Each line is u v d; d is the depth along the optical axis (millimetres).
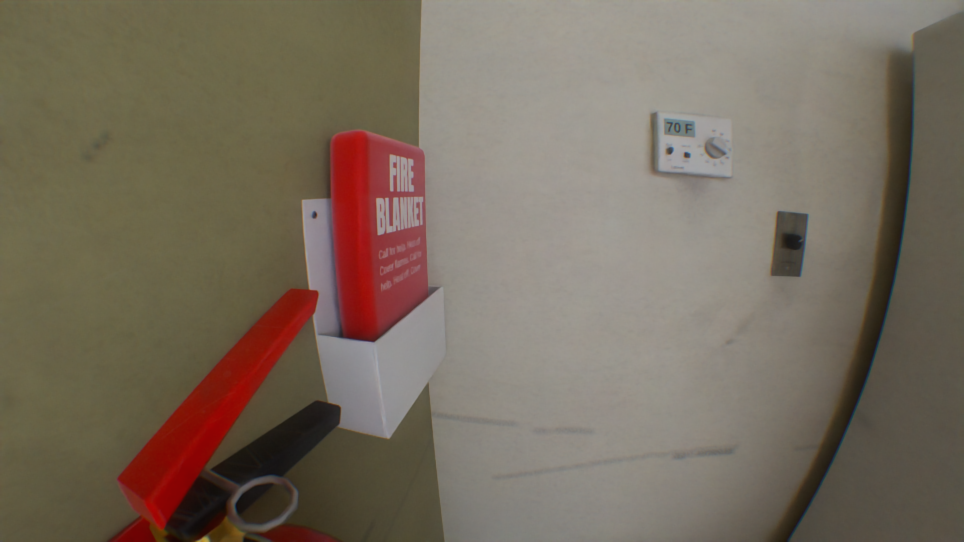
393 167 351
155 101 137
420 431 608
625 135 495
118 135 120
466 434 664
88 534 93
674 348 546
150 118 137
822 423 504
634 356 564
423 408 625
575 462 631
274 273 259
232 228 212
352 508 359
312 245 306
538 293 575
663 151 465
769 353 508
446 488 711
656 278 530
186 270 174
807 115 412
